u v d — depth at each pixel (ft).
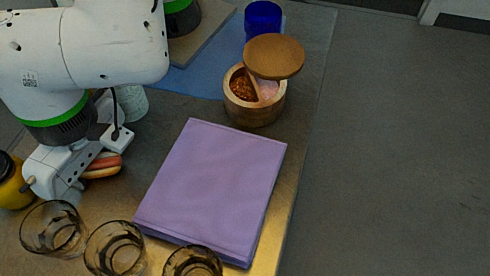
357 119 5.920
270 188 1.967
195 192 1.944
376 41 6.950
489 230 4.876
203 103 2.549
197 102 2.555
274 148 2.102
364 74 6.474
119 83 1.489
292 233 4.869
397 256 4.691
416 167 5.418
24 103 1.508
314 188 5.236
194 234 1.829
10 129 5.850
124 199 2.147
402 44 6.900
